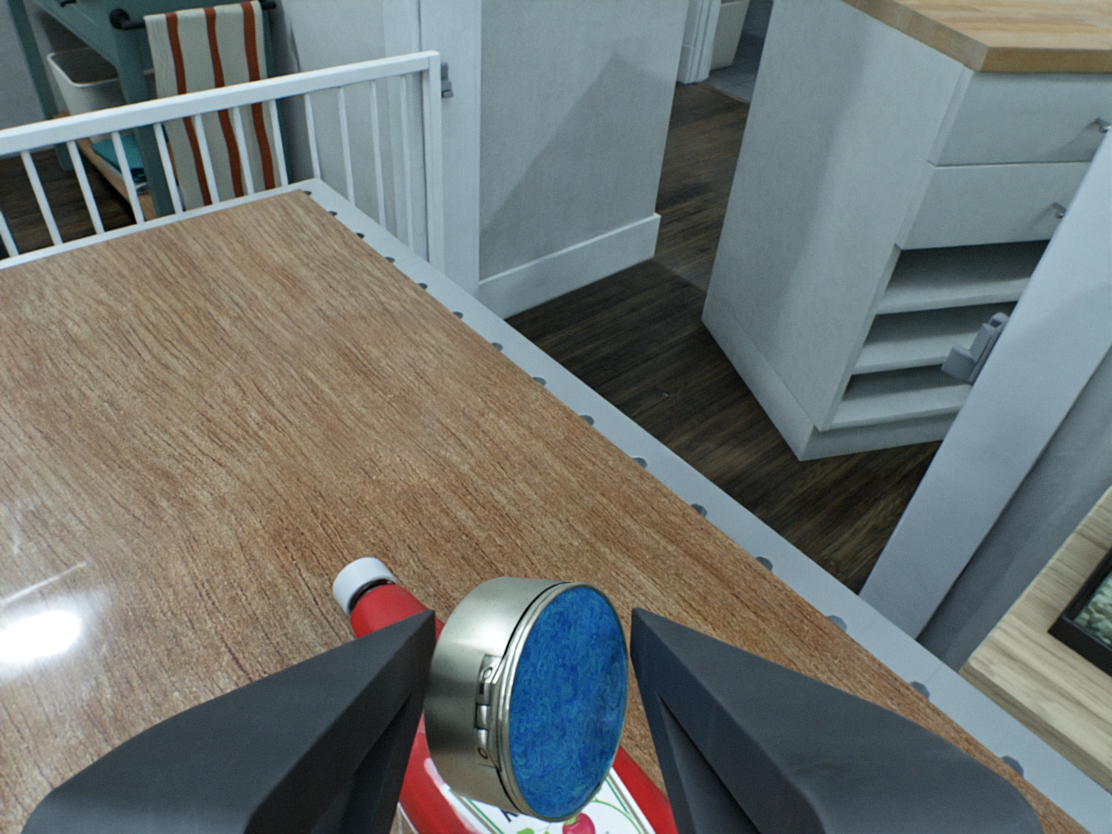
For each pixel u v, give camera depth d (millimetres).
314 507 450
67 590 397
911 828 66
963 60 1190
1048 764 361
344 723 91
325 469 473
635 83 2015
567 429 514
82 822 65
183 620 389
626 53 1935
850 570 1571
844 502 1713
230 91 1202
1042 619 571
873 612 421
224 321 580
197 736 82
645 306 2250
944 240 1392
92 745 339
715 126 3353
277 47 1858
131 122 1133
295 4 1707
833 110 1518
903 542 1015
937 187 1307
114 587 401
